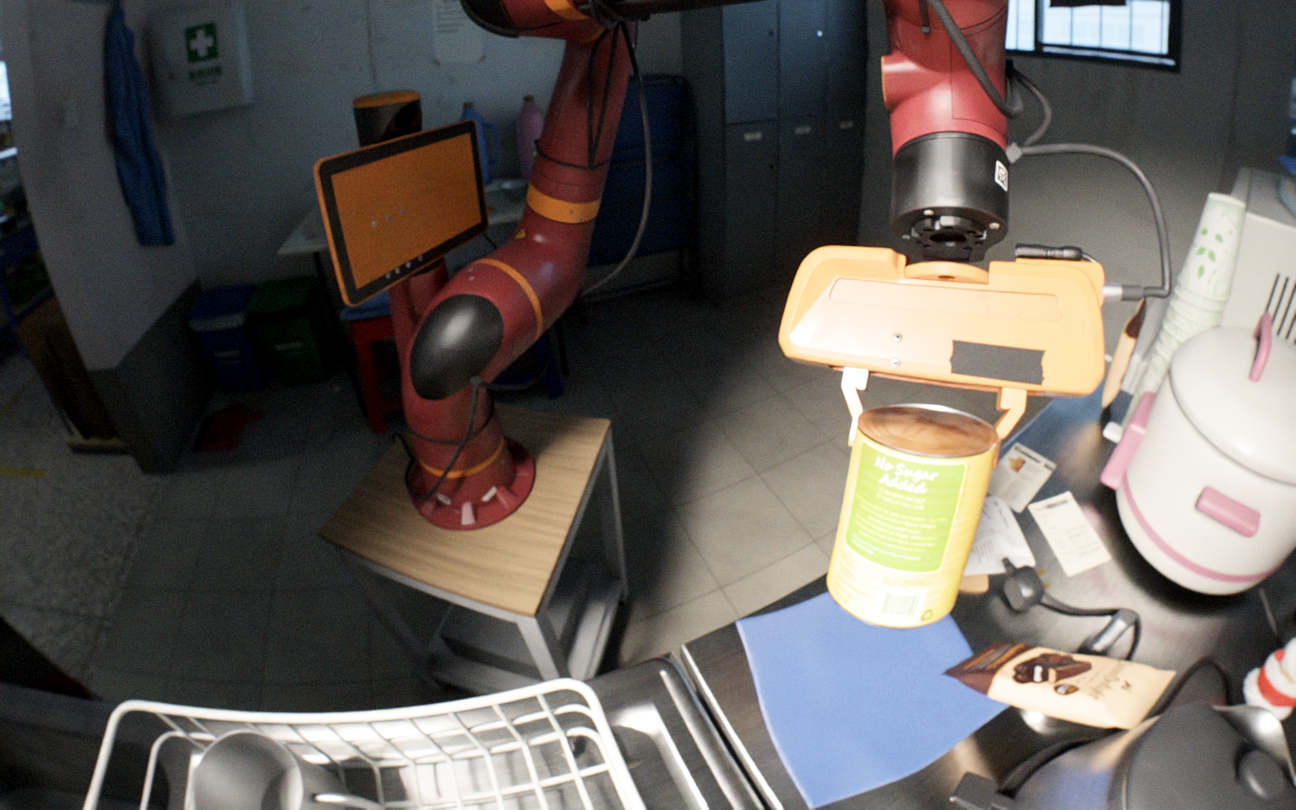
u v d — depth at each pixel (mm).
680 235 2446
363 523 589
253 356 1711
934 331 249
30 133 831
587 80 552
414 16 1931
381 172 507
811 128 2308
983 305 242
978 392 1552
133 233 1330
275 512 1154
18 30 749
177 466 1229
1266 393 183
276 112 1800
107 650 482
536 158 663
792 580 998
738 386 1812
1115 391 452
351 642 799
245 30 1651
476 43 2051
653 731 246
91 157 1112
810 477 1332
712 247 2390
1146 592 216
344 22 1828
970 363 229
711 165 2289
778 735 226
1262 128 722
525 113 2056
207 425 1468
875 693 244
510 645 691
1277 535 123
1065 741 128
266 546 1022
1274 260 302
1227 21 783
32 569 552
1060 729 145
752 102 2151
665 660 308
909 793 150
